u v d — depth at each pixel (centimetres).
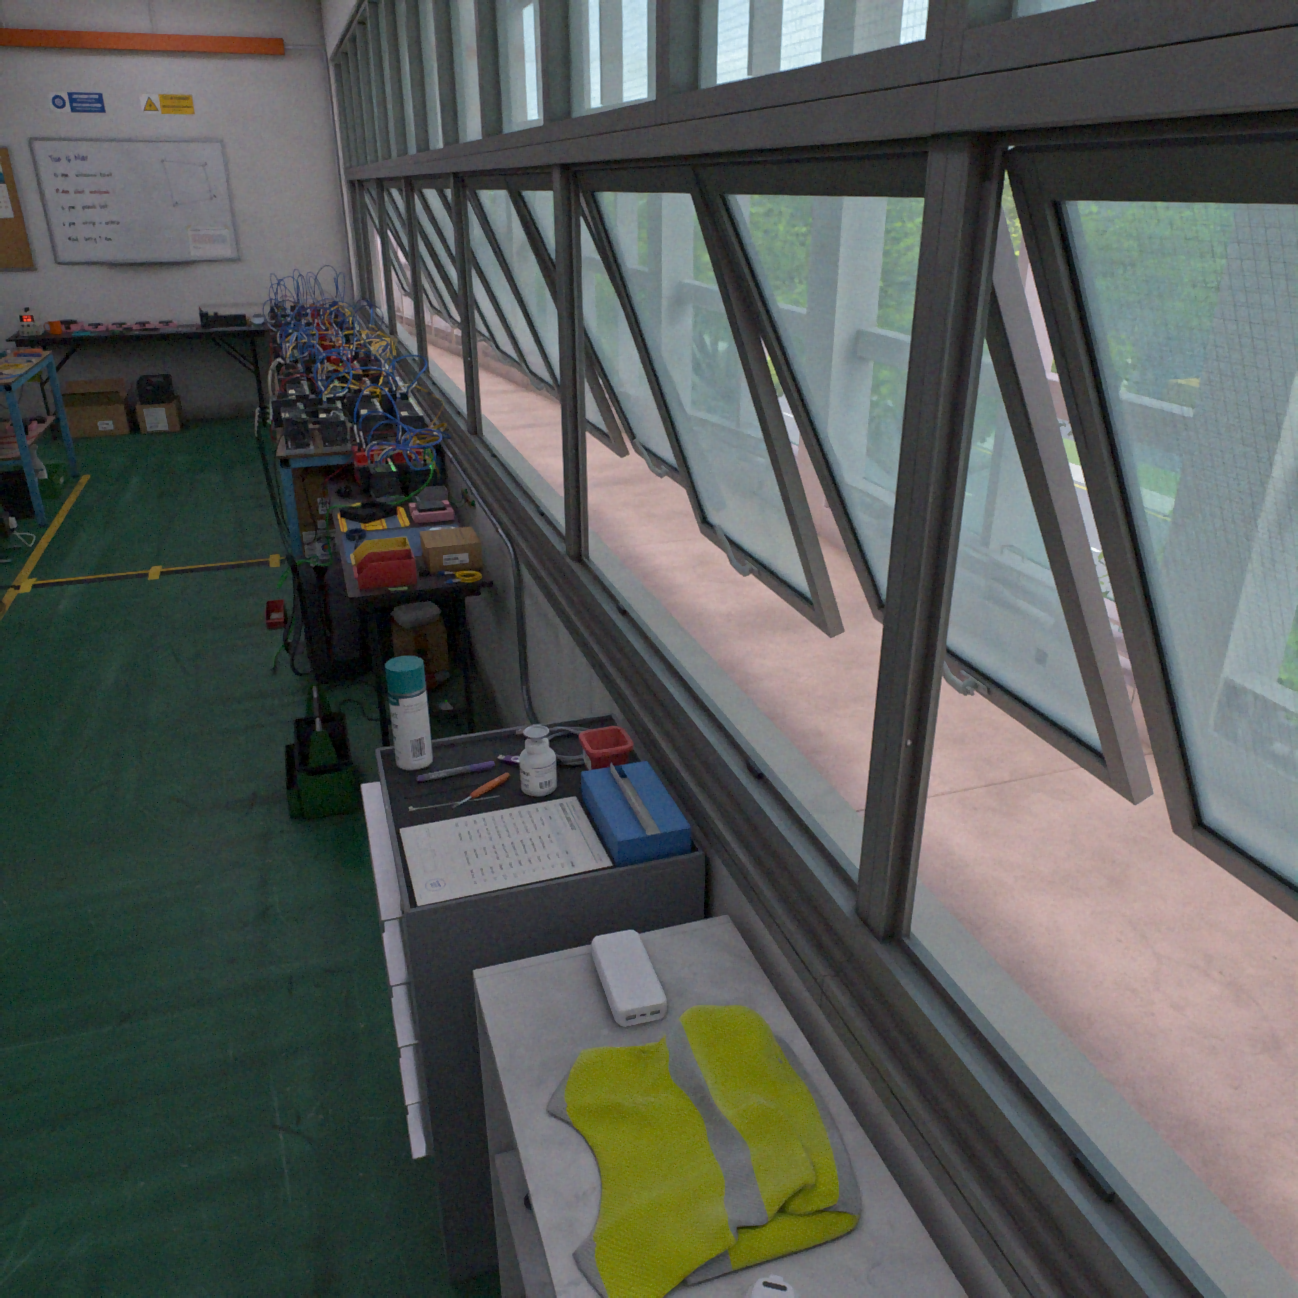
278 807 320.3
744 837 155.5
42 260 777.2
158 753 351.0
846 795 239.3
